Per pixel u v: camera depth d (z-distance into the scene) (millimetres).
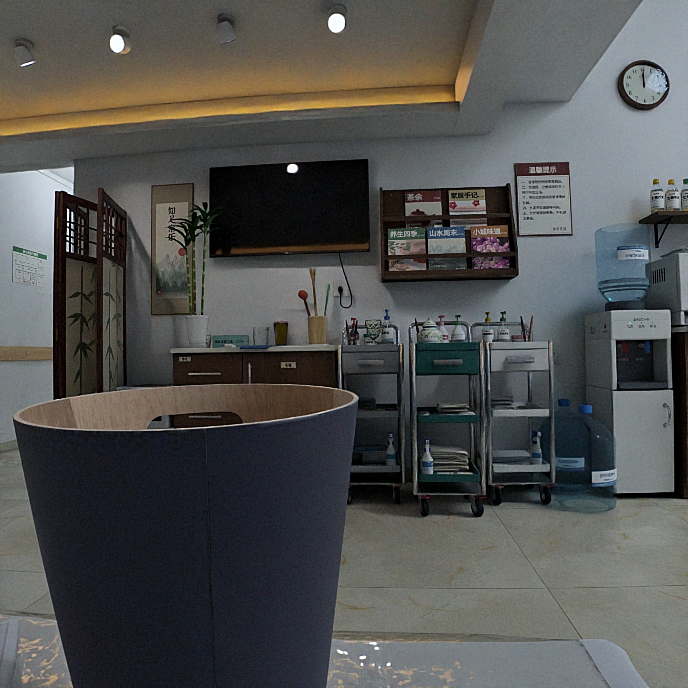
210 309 2928
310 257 2885
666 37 2741
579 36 2171
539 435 2338
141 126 2681
